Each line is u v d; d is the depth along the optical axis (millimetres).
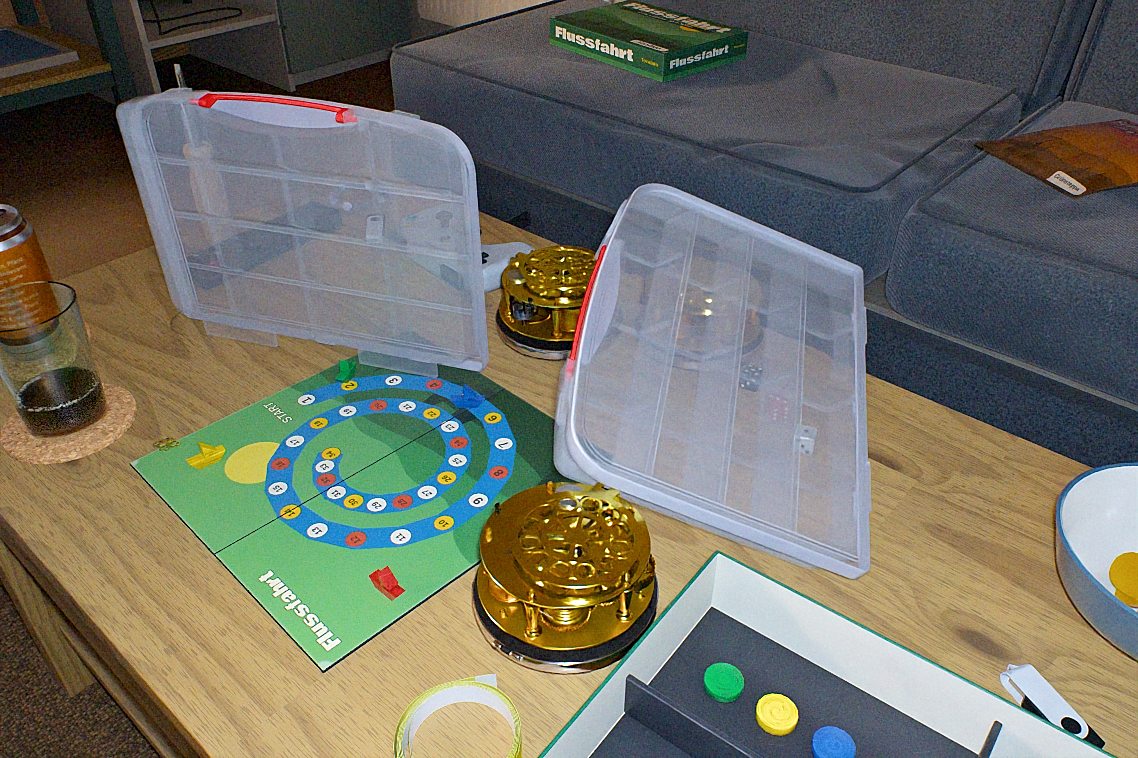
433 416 690
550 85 1388
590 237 1416
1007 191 1081
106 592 553
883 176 1175
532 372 741
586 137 1311
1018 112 1362
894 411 699
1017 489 628
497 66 1468
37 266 723
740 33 1426
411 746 467
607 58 1432
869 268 1137
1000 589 555
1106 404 1007
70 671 980
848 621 475
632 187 1294
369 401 706
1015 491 626
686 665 505
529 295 723
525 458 651
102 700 992
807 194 1118
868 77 1430
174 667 508
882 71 1444
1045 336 986
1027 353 1009
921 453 659
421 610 541
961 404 1106
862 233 1104
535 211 1476
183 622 534
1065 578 514
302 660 512
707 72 1440
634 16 1508
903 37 1539
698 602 518
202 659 513
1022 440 671
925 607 544
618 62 1417
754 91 1398
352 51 2729
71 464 648
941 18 1499
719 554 514
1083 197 1058
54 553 579
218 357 759
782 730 467
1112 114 1270
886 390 722
